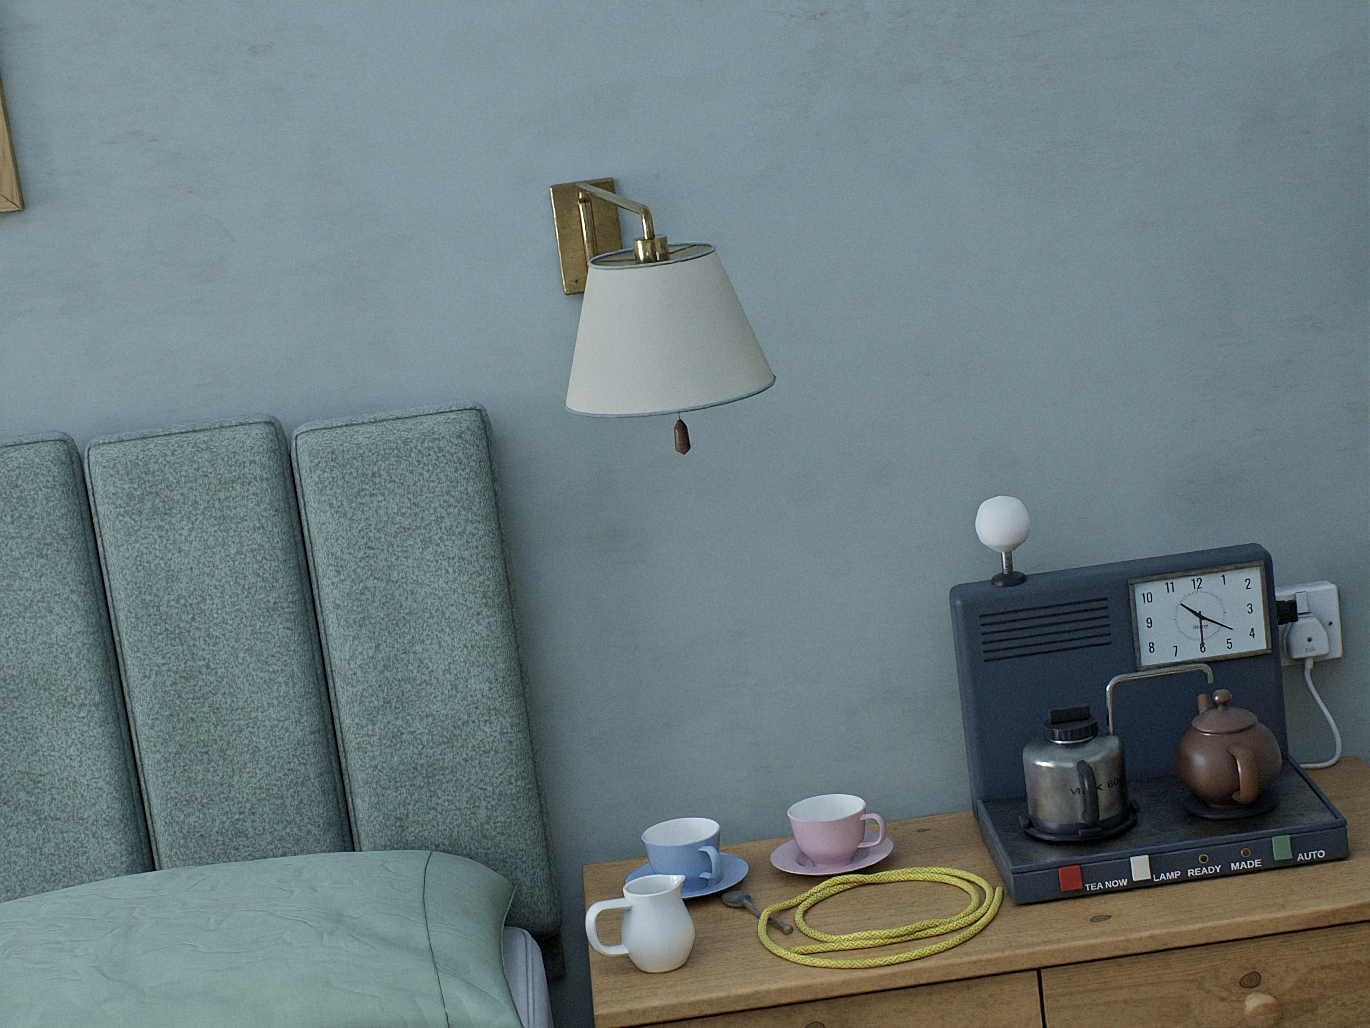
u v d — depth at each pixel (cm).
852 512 330.1
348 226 319.6
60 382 321.5
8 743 323.2
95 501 318.5
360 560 320.7
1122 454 330.4
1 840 325.5
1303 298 327.7
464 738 325.6
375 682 323.8
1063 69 320.4
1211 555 322.6
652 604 331.1
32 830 325.7
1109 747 309.2
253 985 284.0
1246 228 325.5
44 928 299.6
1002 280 325.2
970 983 296.3
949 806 338.5
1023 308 326.0
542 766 334.5
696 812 336.8
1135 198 324.0
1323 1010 299.2
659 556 329.9
